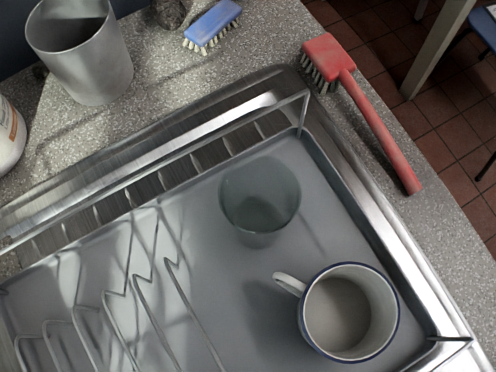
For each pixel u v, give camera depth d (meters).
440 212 0.468
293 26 0.560
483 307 0.430
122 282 0.451
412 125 1.498
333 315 0.428
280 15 0.568
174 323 0.435
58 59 0.419
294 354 0.422
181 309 0.440
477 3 1.702
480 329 0.422
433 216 0.467
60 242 0.474
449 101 1.530
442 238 0.458
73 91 0.491
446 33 1.138
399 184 0.481
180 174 0.497
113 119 0.520
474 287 0.438
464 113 1.511
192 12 0.574
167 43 0.557
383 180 0.483
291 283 0.375
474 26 1.101
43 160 0.505
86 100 0.510
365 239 0.460
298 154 0.496
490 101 1.528
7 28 0.525
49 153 0.508
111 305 0.442
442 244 0.456
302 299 0.361
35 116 0.527
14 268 0.460
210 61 0.544
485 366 0.404
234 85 0.526
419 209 0.470
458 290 0.438
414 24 1.658
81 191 0.488
